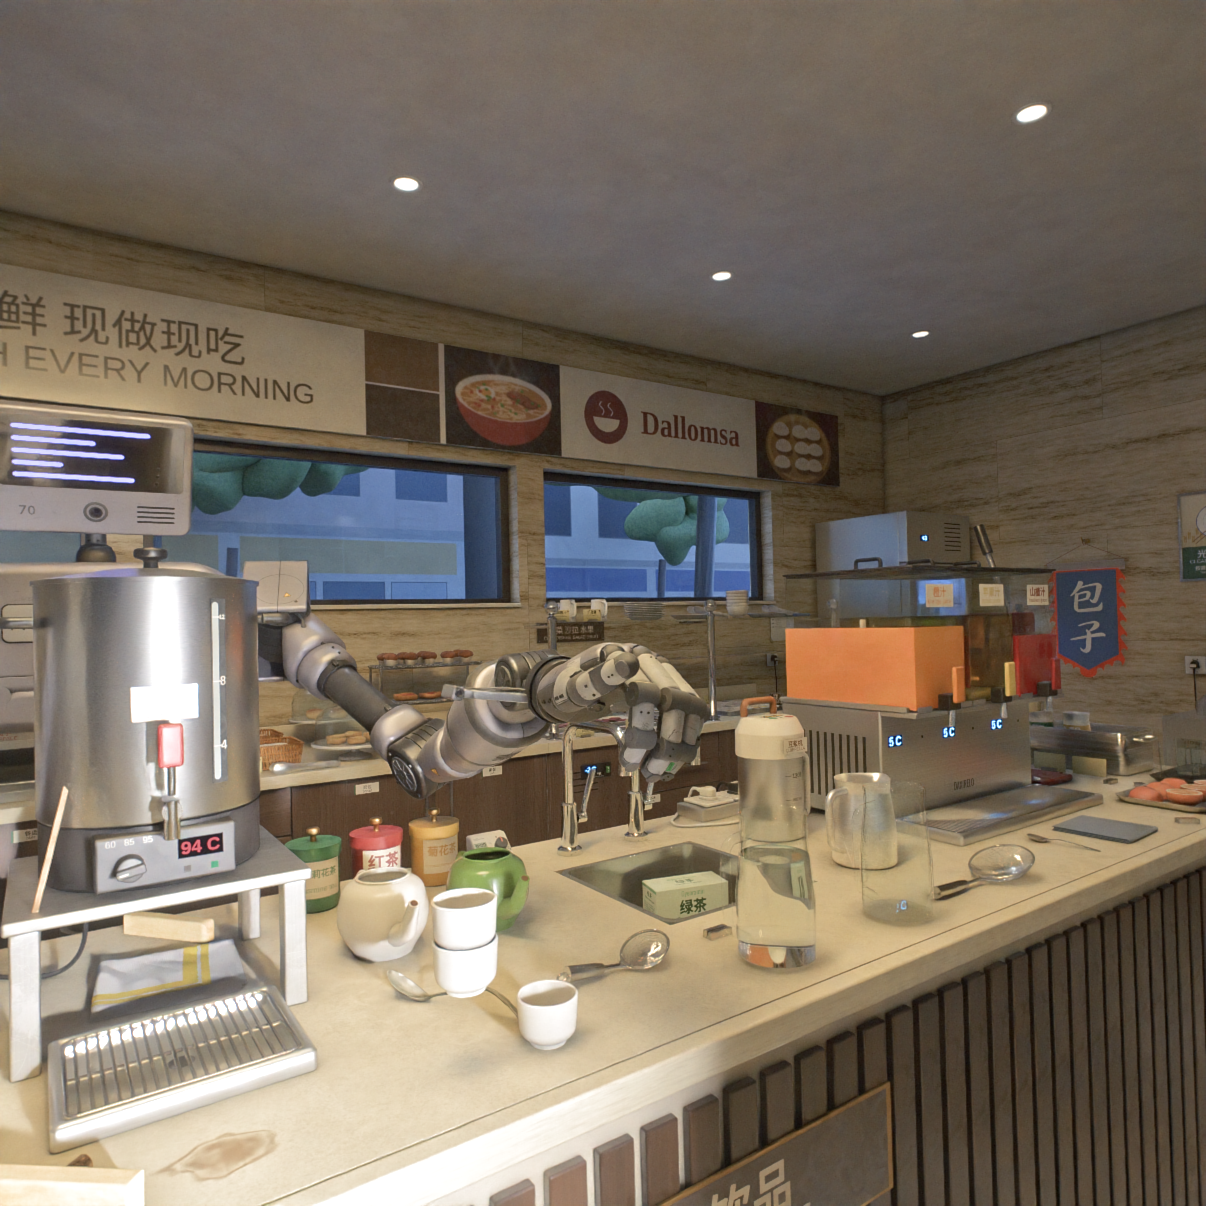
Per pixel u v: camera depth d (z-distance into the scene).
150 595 0.976
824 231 3.175
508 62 2.173
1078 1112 1.377
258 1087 0.847
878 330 4.301
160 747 0.929
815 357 4.727
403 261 3.346
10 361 2.839
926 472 5.332
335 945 1.224
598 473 4.269
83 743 0.958
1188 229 3.234
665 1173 0.884
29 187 2.723
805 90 2.319
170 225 3.002
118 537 3.034
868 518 4.812
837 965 1.111
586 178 2.752
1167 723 3.690
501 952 1.183
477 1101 0.816
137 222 2.974
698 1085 0.932
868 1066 1.078
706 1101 0.925
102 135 2.448
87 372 2.967
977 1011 1.221
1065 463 4.610
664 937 1.149
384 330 3.632
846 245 3.300
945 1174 1.179
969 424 5.083
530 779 3.184
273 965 1.157
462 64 2.176
